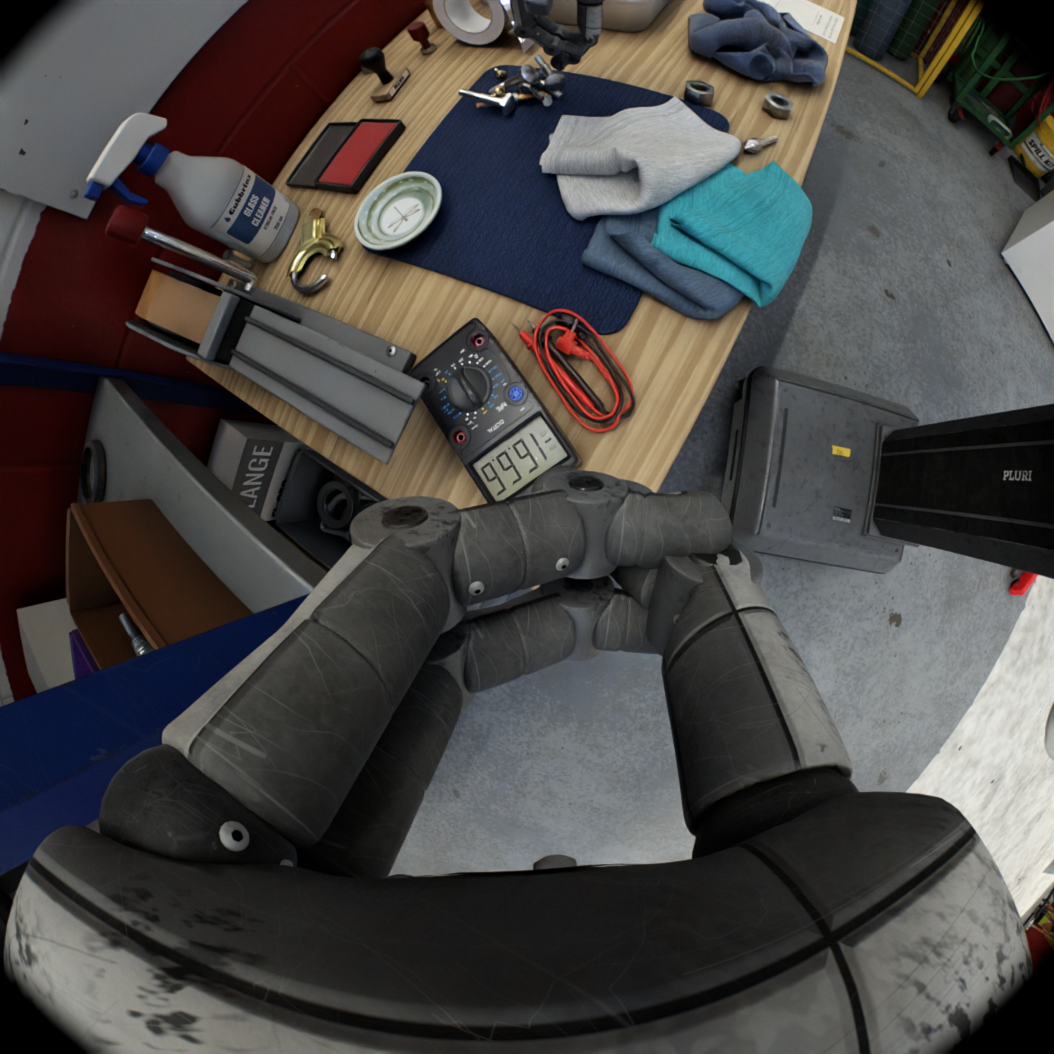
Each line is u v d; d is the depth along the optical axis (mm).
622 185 267
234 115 258
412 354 335
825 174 890
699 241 253
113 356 321
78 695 77
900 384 929
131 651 240
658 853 1240
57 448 291
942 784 910
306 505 705
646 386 302
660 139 245
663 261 255
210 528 255
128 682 97
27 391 222
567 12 242
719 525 68
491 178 309
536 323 317
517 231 309
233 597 250
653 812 1234
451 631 71
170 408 446
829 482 808
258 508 609
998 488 364
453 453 342
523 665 75
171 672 116
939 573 931
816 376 1010
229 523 249
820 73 187
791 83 220
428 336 339
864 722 1026
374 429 261
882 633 1003
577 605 79
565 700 1275
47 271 182
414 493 354
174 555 243
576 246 299
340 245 344
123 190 171
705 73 245
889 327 916
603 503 68
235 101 244
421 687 60
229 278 398
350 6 230
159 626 182
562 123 284
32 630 256
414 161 324
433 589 53
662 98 260
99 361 304
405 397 250
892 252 867
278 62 241
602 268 285
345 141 332
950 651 920
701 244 252
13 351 185
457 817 1427
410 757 50
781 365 1035
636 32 252
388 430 259
